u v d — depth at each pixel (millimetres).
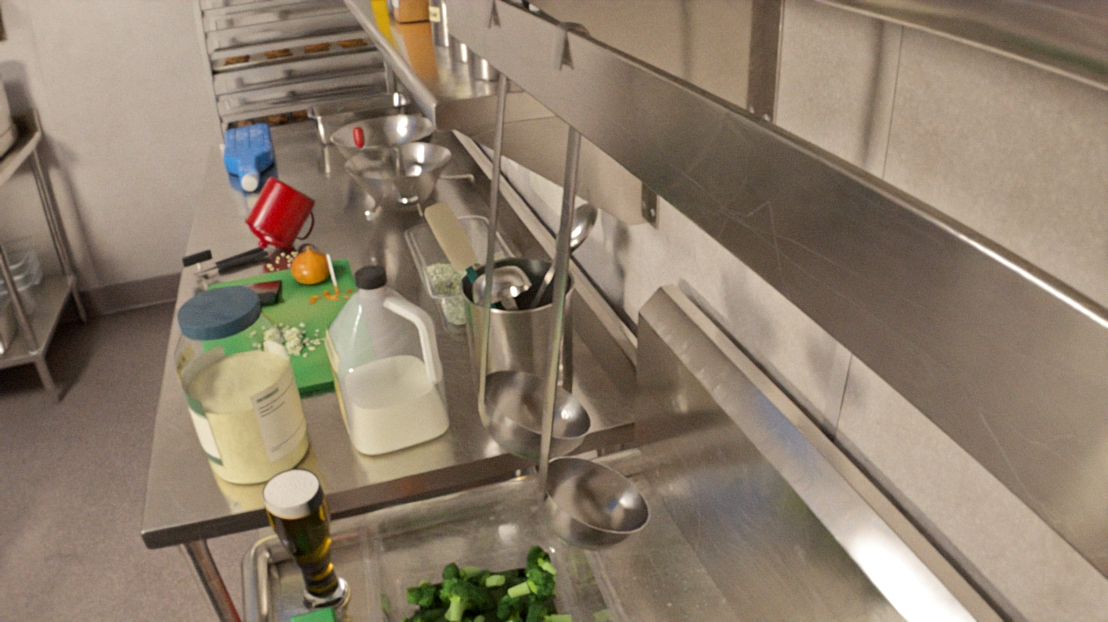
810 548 698
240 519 1000
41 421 2612
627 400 1194
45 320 2785
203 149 3179
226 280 1591
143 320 3268
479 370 1161
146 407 2703
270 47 2530
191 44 2958
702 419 879
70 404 2711
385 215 1866
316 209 1916
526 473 1832
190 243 1765
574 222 1157
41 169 2941
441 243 1139
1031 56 85
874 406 684
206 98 3084
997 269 152
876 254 190
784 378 828
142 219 3215
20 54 2696
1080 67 77
